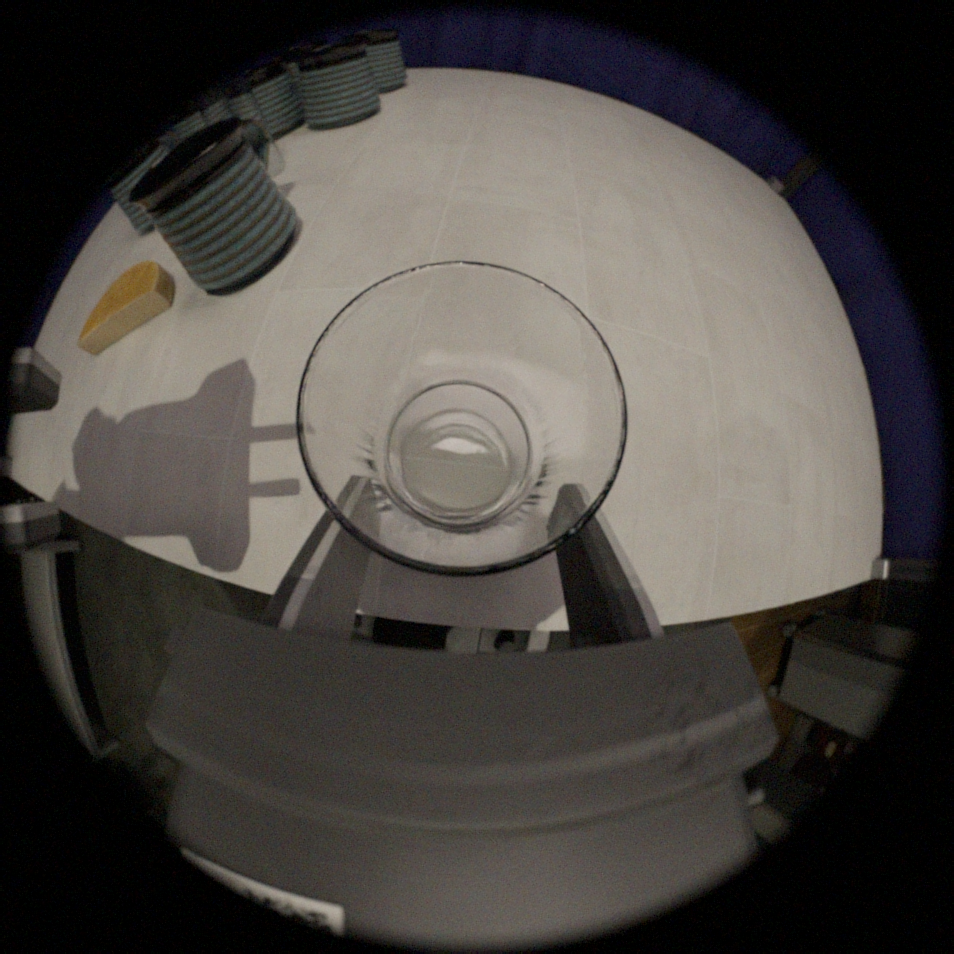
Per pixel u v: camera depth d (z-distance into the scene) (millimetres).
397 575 156
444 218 183
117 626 694
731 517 175
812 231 260
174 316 160
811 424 196
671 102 226
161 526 145
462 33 165
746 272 211
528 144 206
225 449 155
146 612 730
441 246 180
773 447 186
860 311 212
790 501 183
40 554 461
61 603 631
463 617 156
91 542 718
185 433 153
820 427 198
